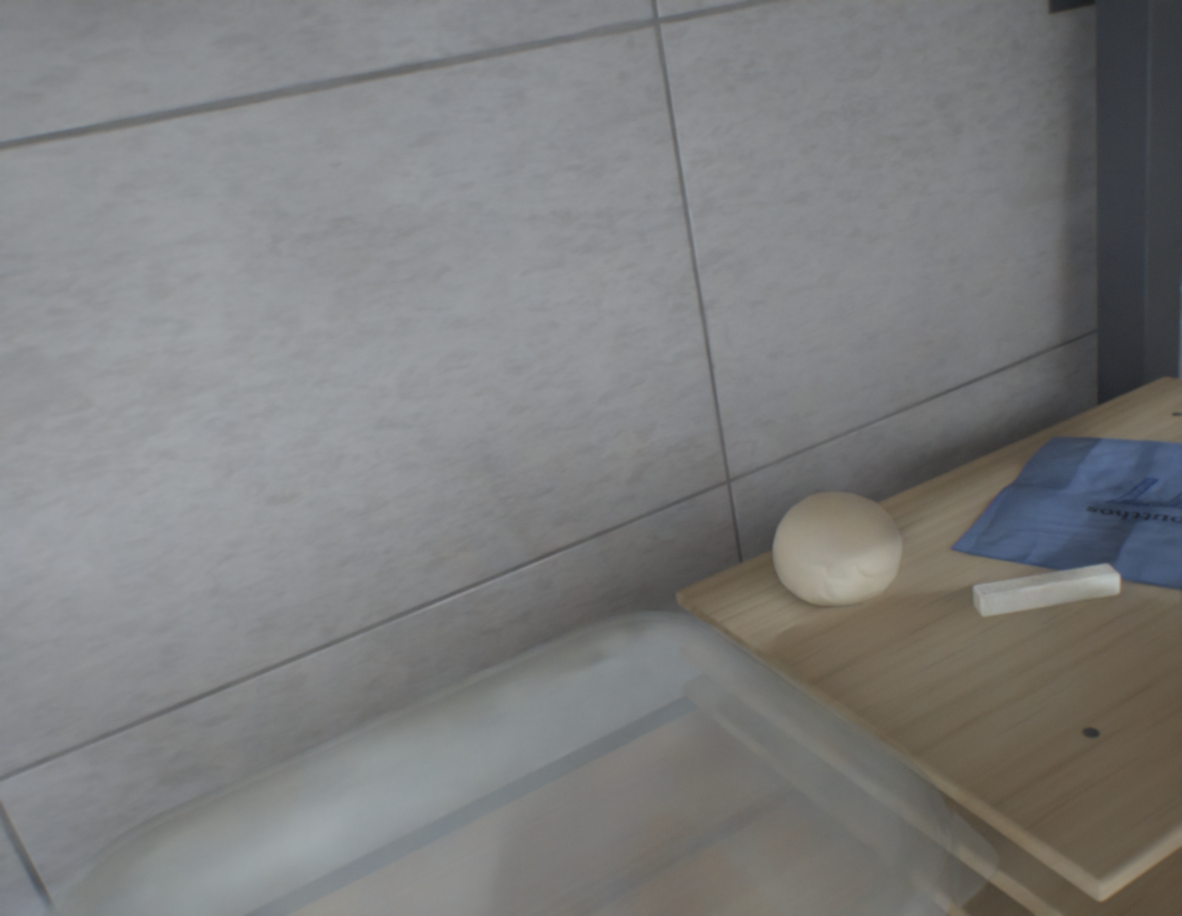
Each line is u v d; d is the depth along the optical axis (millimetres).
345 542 526
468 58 495
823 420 660
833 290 637
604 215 549
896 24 609
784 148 593
